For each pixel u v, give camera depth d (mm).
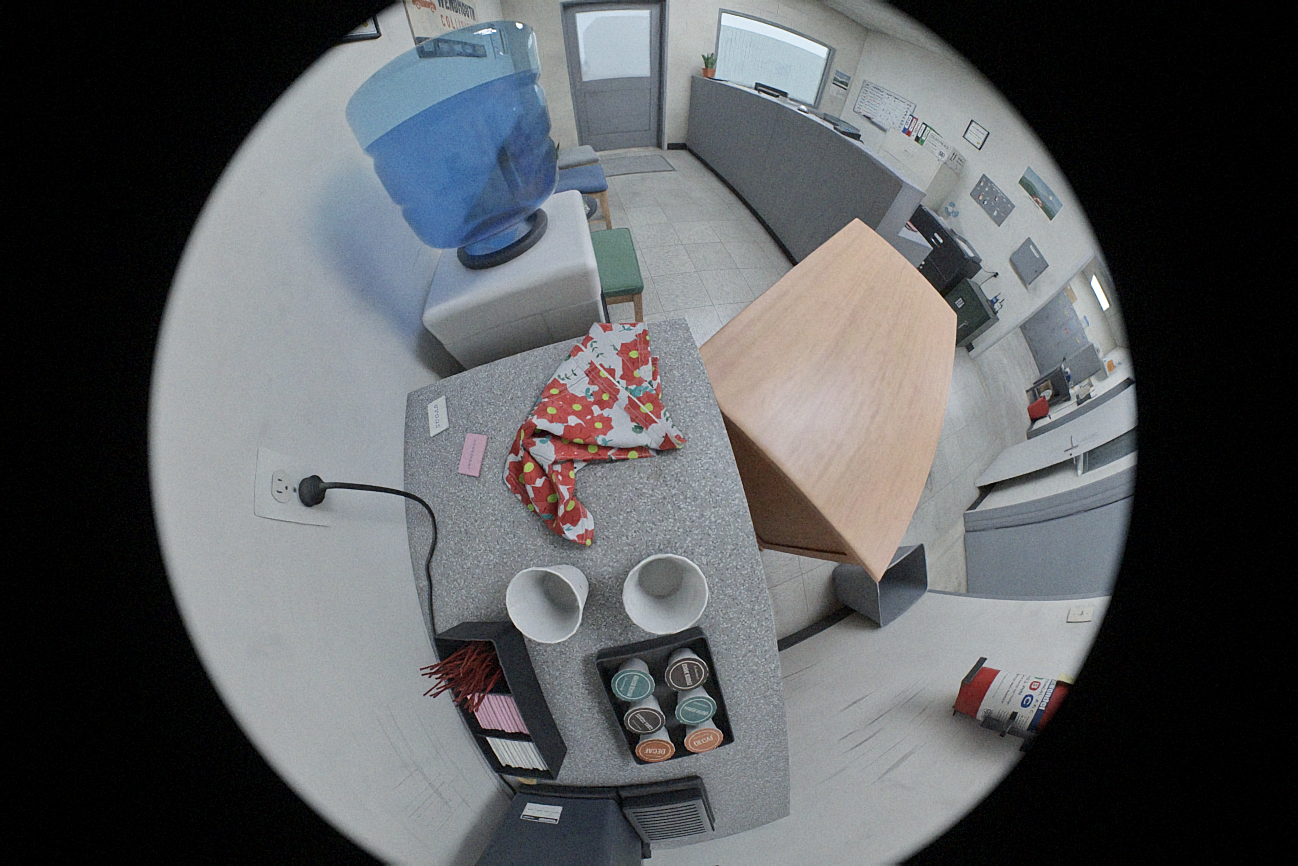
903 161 1040
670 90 1520
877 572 428
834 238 715
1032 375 1620
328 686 84
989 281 990
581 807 163
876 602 762
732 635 304
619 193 1946
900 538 444
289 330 141
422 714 190
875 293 641
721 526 346
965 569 1024
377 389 328
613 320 1513
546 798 175
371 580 234
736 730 255
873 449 502
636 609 256
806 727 443
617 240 1062
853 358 566
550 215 431
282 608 80
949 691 221
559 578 324
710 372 549
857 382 547
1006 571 627
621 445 356
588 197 1177
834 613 1053
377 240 288
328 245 174
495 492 359
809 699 563
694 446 375
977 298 1072
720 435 379
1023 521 569
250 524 73
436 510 349
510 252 377
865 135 1398
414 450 375
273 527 105
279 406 135
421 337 465
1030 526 490
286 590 96
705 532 344
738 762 232
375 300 314
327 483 167
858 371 556
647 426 363
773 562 1156
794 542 781
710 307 1540
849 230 745
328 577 164
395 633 234
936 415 526
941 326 628
